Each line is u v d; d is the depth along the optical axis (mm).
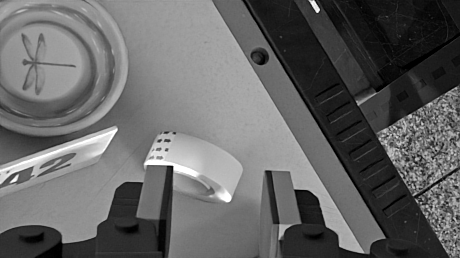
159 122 538
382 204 586
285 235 185
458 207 1384
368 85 1082
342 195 575
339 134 584
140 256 159
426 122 1399
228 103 559
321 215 210
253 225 546
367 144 591
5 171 426
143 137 532
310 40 595
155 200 198
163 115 540
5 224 488
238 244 539
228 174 495
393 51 1032
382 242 187
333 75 595
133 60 541
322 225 204
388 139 1364
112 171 519
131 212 200
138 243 174
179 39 556
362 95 1114
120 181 520
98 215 510
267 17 586
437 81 826
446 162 1395
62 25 519
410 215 592
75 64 517
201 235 531
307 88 585
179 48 555
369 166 589
